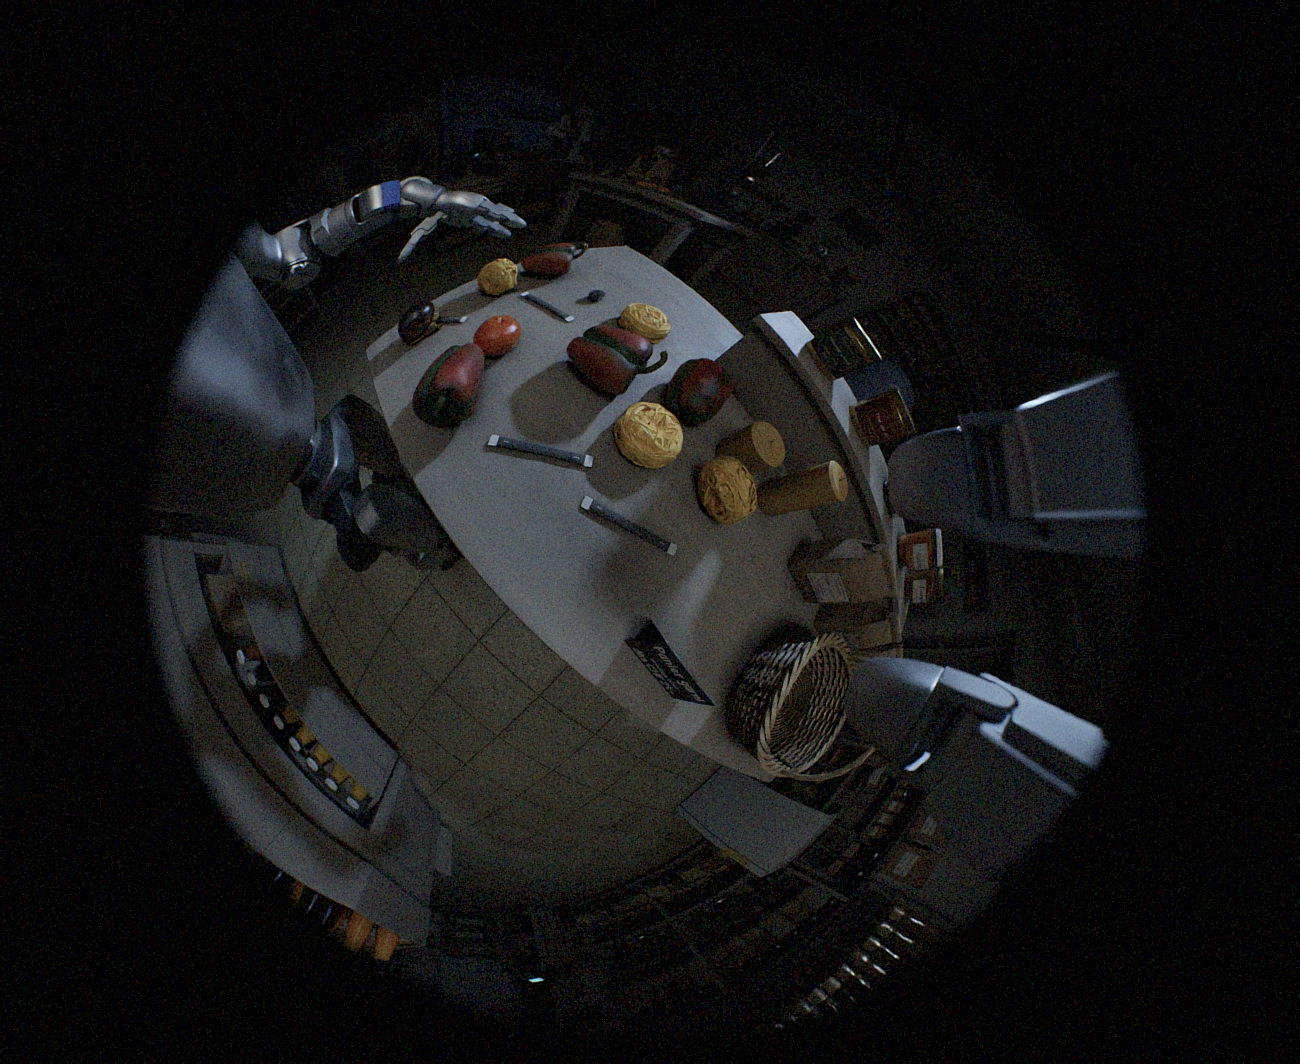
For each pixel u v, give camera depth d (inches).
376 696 21.46
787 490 12.88
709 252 56.80
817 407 11.77
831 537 17.11
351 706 15.04
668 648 9.26
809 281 44.92
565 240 42.95
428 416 7.41
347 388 19.71
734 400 15.24
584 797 34.63
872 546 10.94
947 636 41.85
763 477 15.42
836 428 11.51
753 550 14.48
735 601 13.67
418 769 21.00
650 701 11.32
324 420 4.43
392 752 17.05
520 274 9.97
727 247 27.86
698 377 10.97
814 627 16.69
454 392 6.75
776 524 15.49
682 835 41.14
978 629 26.54
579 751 36.34
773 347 10.94
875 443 11.78
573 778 34.80
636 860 34.09
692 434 13.54
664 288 14.51
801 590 15.80
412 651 27.57
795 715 15.47
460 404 7.35
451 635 31.15
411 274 20.25
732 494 11.16
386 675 23.94
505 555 9.58
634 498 11.92
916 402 56.68
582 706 37.90
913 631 58.97
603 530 11.25
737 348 12.48
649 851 36.40
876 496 12.41
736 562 13.89
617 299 12.68
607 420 11.73
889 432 10.20
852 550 11.97
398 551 12.53
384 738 19.18
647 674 11.40
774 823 23.88
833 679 14.92
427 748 24.10
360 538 7.93
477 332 7.82
